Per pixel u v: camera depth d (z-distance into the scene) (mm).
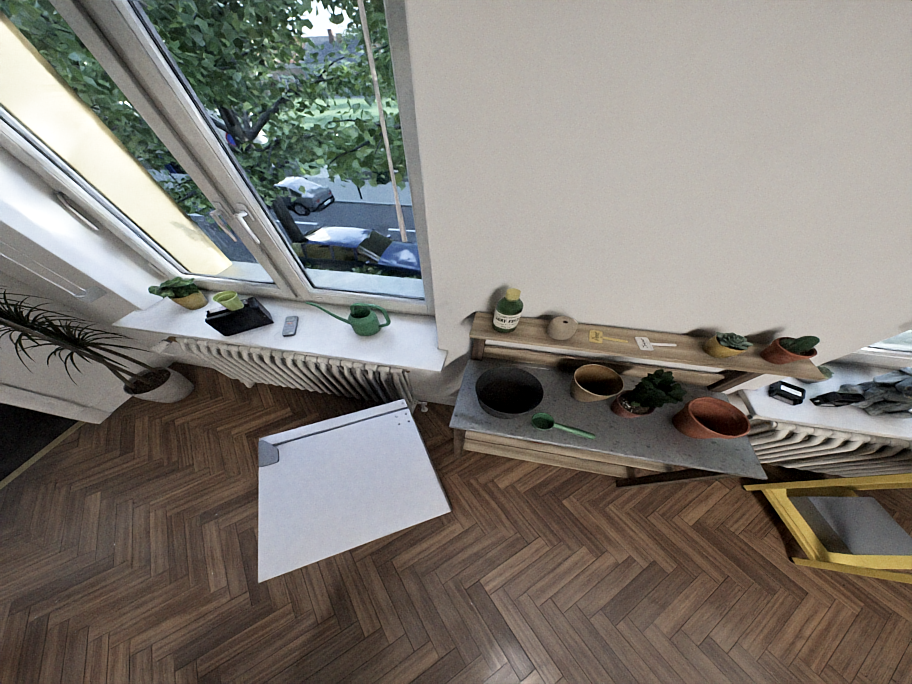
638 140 481
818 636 1136
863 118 411
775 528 1393
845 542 1169
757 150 464
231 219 1062
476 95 467
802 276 644
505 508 1465
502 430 953
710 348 789
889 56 360
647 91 427
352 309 1215
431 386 1684
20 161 1018
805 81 391
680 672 1074
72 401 1697
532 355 1101
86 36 649
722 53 382
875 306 678
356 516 783
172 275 1479
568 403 1024
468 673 1077
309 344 1282
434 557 1326
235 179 918
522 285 826
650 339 853
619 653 1109
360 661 1101
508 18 389
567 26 386
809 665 1083
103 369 1803
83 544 1374
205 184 945
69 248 1176
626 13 367
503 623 1170
